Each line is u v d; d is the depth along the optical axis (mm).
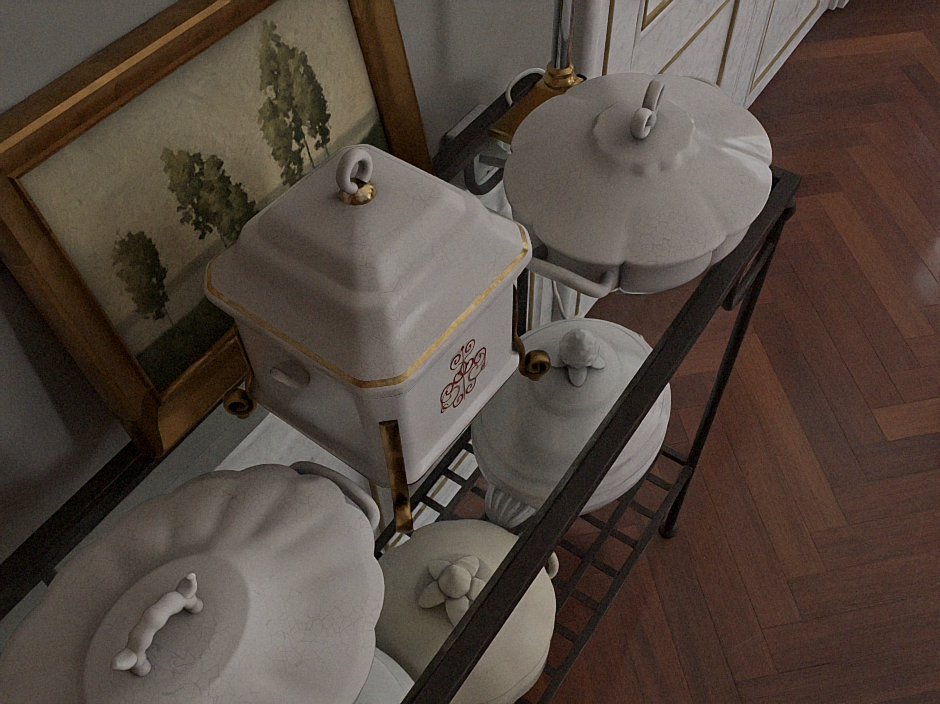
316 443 668
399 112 808
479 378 663
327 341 546
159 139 619
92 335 612
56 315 580
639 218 712
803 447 1630
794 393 1705
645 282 728
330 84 737
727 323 1816
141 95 596
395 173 573
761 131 795
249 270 570
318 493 594
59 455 707
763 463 1612
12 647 533
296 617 531
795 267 1908
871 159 2122
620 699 1360
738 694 1360
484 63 1000
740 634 1418
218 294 584
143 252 640
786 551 1504
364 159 538
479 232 577
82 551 575
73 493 742
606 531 1281
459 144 931
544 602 1050
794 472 1598
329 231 543
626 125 749
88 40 557
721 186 733
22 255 542
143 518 582
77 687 495
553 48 864
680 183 726
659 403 1168
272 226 556
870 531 1523
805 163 2117
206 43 618
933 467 1598
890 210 2012
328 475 619
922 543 1506
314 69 717
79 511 674
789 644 1406
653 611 1445
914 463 1604
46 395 666
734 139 770
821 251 1936
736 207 729
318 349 549
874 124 2204
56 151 553
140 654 479
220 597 519
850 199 2037
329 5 707
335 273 536
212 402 718
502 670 998
